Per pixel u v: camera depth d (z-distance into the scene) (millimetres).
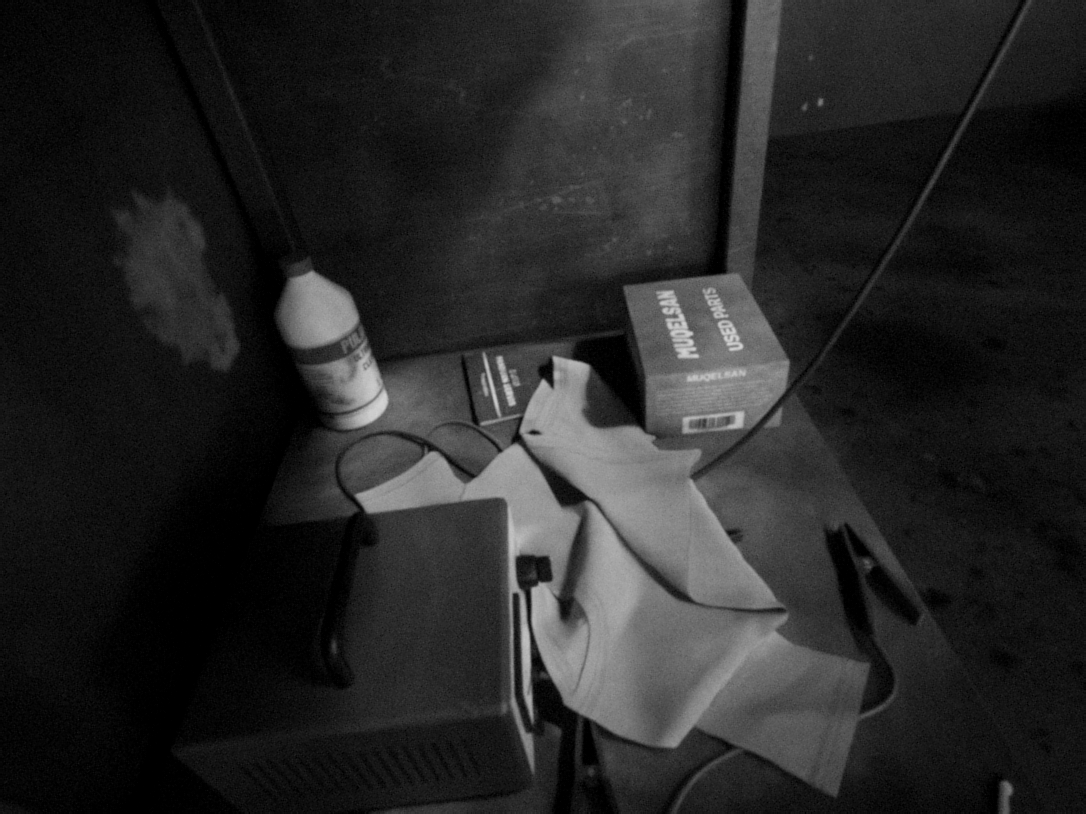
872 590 527
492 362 839
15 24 456
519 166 756
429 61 679
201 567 595
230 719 365
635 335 705
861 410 959
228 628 413
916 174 1634
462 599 411
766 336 675
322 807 420
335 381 721
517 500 634
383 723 354
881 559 549
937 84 1916
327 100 696
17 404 417
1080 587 697
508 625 398
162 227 602
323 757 372
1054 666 634
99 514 476
